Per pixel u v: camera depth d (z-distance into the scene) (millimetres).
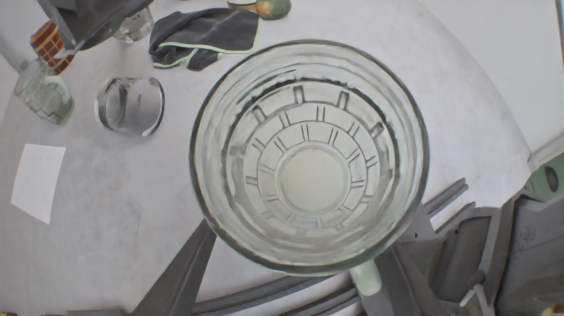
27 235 203
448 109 357
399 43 421
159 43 346
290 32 405
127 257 230
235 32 385
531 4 199
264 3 380
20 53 333
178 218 259
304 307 219
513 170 315
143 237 244
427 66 400
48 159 269
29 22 288
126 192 266
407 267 69
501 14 298
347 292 217
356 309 224
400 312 60
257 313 219
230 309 203
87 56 378
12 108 312
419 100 358
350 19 441
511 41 306
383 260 85
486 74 426
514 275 57
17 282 153
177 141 301
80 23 73
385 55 398
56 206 239
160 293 51
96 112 237
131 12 190
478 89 396
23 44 322
